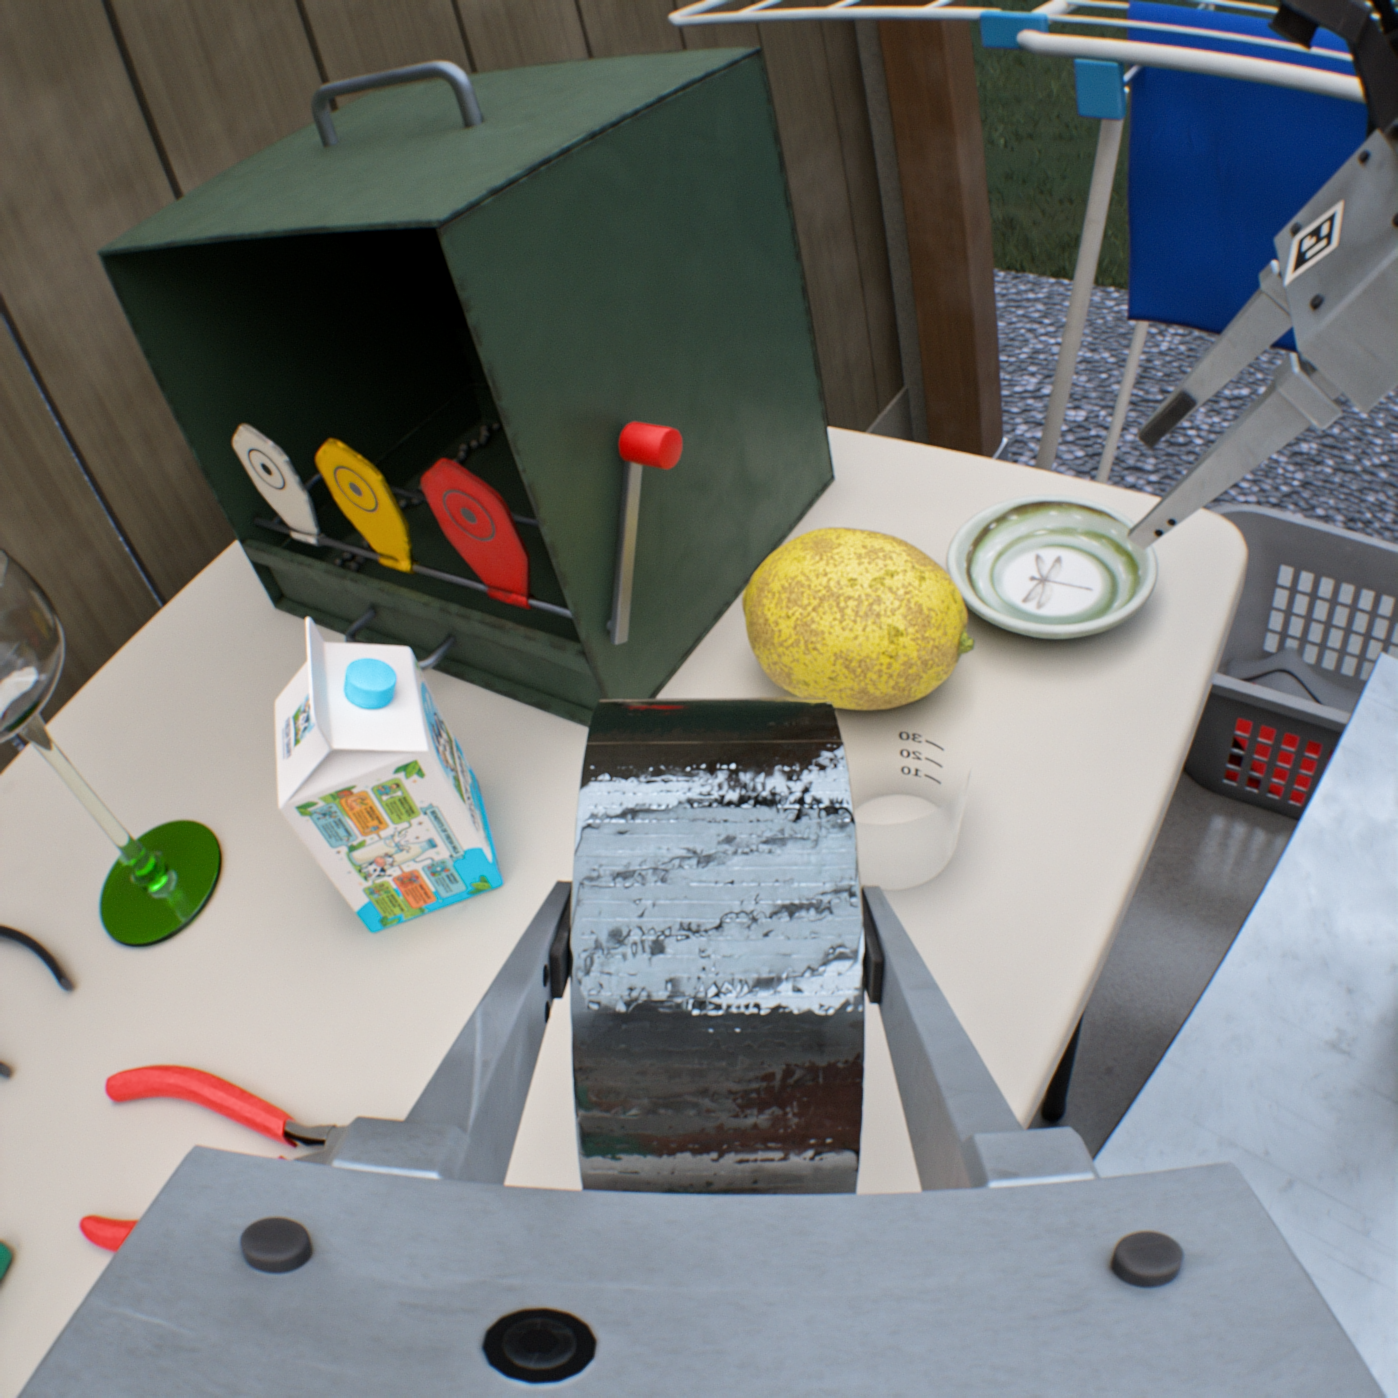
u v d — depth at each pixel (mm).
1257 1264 72
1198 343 1954
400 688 391
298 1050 388
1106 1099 1004
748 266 450
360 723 369
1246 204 721
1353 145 629
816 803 190
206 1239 75
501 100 418
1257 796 1185
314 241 536
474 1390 63
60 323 550
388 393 620
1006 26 615
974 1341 68
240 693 549
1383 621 1358
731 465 485
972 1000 356
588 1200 87
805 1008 173
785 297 482
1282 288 368
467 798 419
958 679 460
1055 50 595
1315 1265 375
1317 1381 57
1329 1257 376
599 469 407
